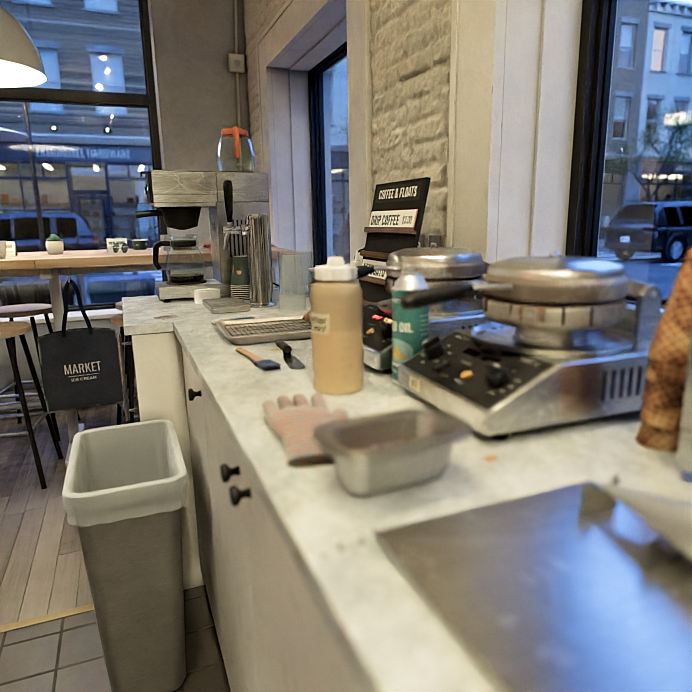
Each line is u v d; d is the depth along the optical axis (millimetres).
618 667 354
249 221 1888
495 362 819
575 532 506
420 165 1814
